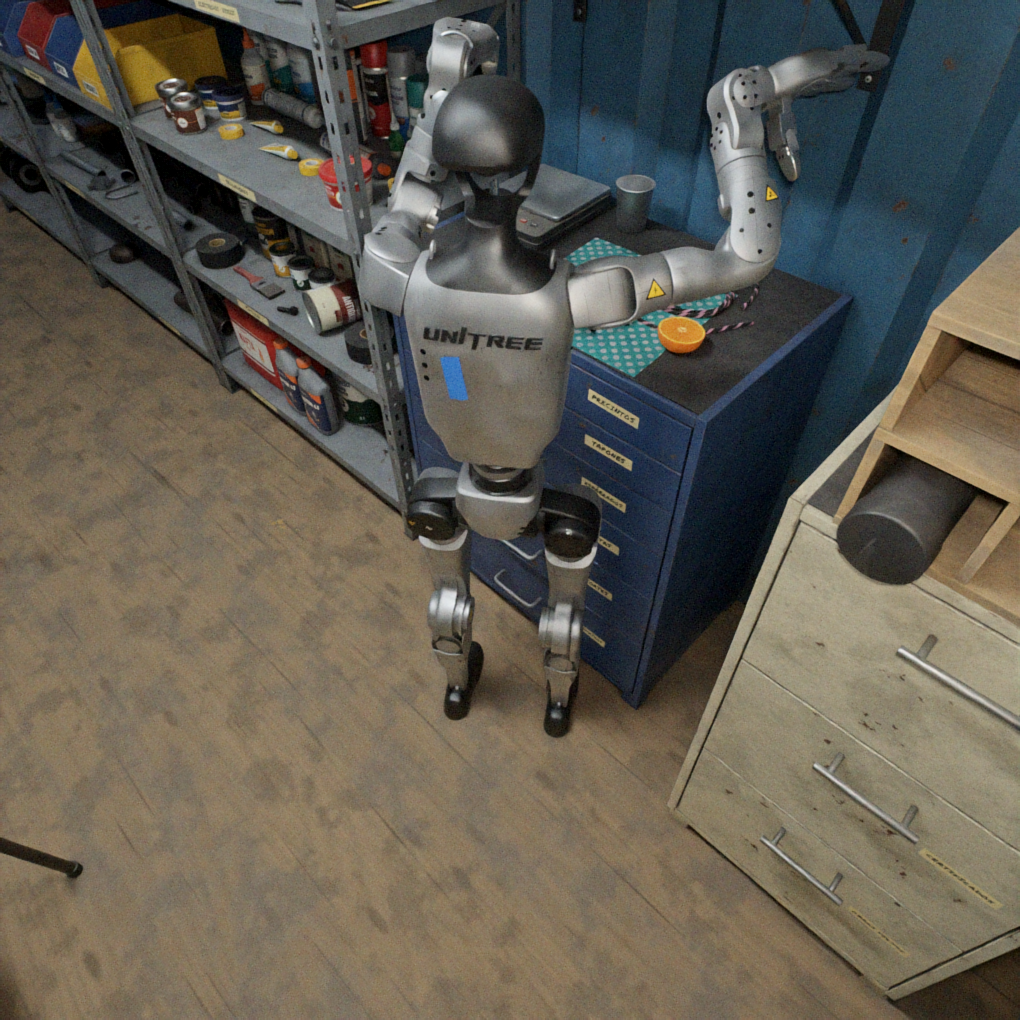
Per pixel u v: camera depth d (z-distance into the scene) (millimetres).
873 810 915
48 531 2080
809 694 946
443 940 1367
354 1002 1303
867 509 664
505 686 1723
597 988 1311
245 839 1496
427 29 1565
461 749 1620
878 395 1314
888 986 1226
